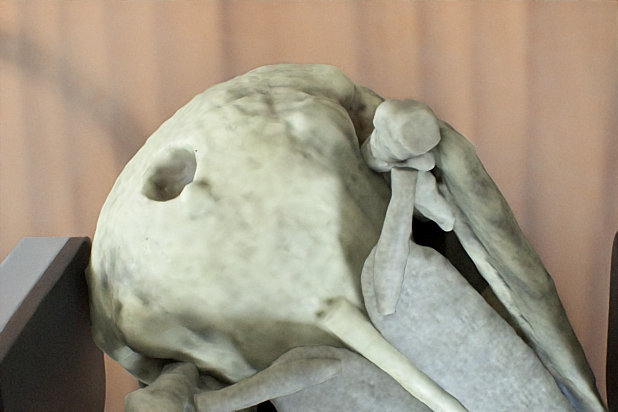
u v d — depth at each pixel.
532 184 0.156
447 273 0.119
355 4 0.156
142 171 0.119
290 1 0.156
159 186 0.119
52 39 0.156
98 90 0.156
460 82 0.156
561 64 0.156
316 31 0.156
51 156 0.155
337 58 0.156
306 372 0.116
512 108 0.156
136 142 0.156
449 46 0.156
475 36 0.156
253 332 0.118
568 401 0.132
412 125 0.107
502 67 0.156
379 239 0.115
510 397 0.128
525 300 0.125
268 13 0.156
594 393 0.134
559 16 0.157
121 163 0.155
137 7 0.156
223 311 0.116
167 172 0.119
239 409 0.120
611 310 0.135
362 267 0.120
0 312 0.111
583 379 0.133
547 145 0.156
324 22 0.156
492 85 0.156
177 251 0.114
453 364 0.123
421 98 0.156
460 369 0.124
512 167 0.156
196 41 0.156
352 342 0.119
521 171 0.156
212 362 0.121
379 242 0.115
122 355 0.125
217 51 0.156
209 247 0.114
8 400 0.103
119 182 0.124
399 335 0.120
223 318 0.117
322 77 0.125
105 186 0.155
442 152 0.113
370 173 0.121
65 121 0.156
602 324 0.155
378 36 0.156
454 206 0.119
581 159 0.156
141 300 0.117
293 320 0.118
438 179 0.119
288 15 0.156
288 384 0.115
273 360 0.121
